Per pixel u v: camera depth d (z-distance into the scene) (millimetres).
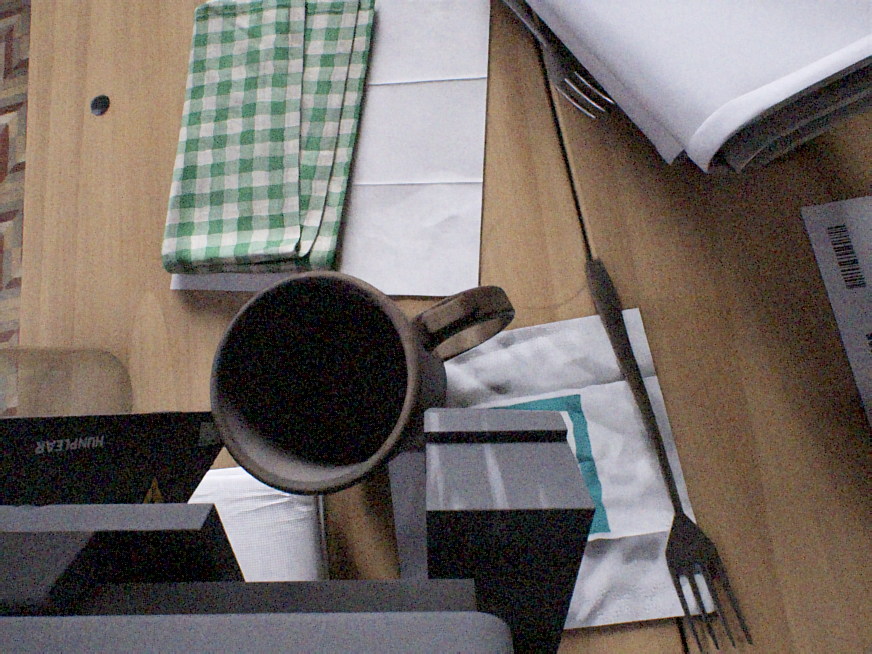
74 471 92
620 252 232
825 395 205
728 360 214
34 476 83
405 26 279
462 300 150
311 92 275
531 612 70
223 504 215
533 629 73
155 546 53
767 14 173
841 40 159
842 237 215
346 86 272
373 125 270
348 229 260
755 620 194
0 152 1330
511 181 250
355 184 264
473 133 257
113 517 53
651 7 184
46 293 289
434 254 248
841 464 199
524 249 241
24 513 54
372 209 260
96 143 305
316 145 267
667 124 180
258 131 273
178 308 271
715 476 206
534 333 231
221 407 149
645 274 228
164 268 266
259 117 274
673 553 200
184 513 54
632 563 205
